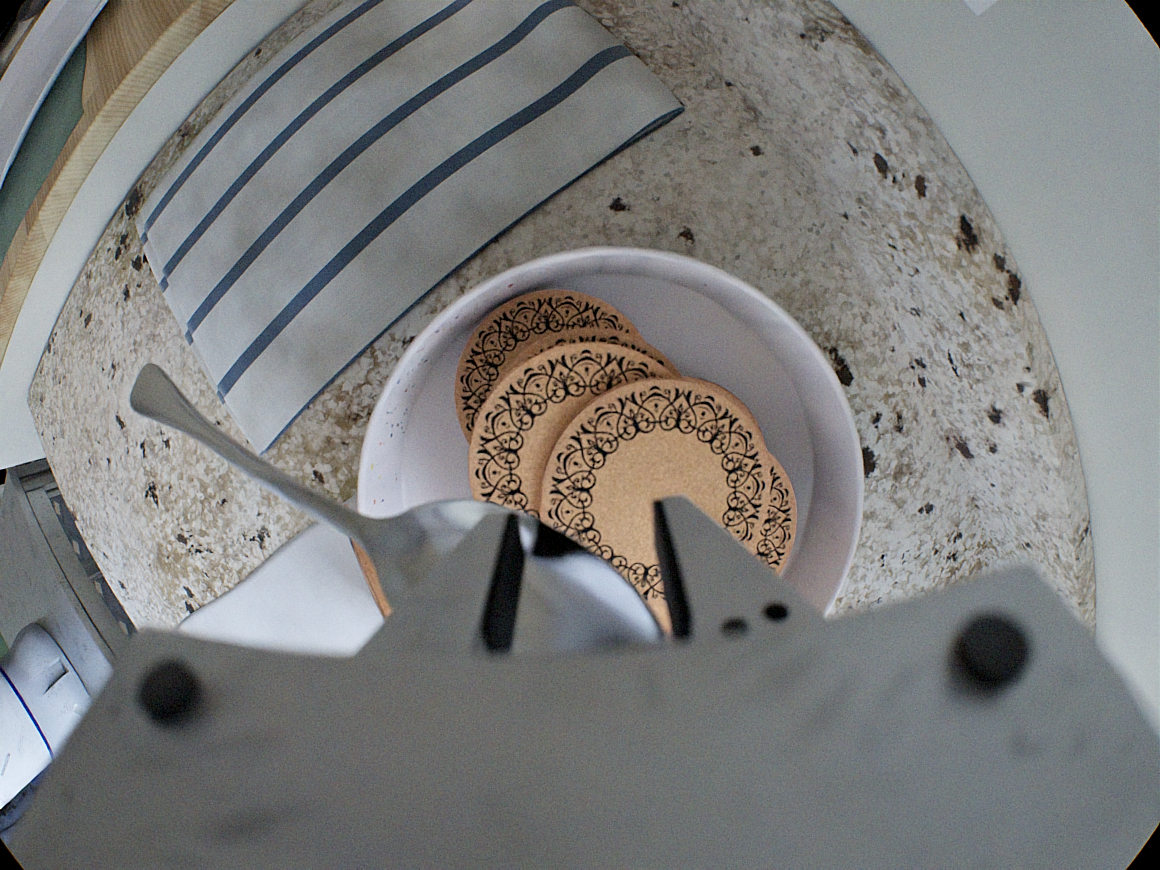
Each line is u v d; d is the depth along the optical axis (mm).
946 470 263
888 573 273
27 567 329
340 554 277
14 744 189
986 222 146
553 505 198
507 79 229
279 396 257
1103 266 98
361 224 243
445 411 258
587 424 194
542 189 240
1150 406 98
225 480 273
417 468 262
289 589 282
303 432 267
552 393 195
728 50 198
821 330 252
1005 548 247
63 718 296
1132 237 76
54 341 260
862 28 133
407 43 224
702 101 234
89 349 261
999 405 192
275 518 276
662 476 200
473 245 246
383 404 201
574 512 199
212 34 190
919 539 270
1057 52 59
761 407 254
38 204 167
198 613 289
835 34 136
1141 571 124
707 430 198
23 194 164
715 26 188
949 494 265
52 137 158
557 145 236
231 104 226
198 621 291
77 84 151
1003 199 133
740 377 252
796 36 151
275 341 253
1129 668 138
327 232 244
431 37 223
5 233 168
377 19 220
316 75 227
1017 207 128
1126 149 57
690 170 241
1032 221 124
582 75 222
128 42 149
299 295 249
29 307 220
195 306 248
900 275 216
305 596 283
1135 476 119
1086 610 173
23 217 167
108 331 259
